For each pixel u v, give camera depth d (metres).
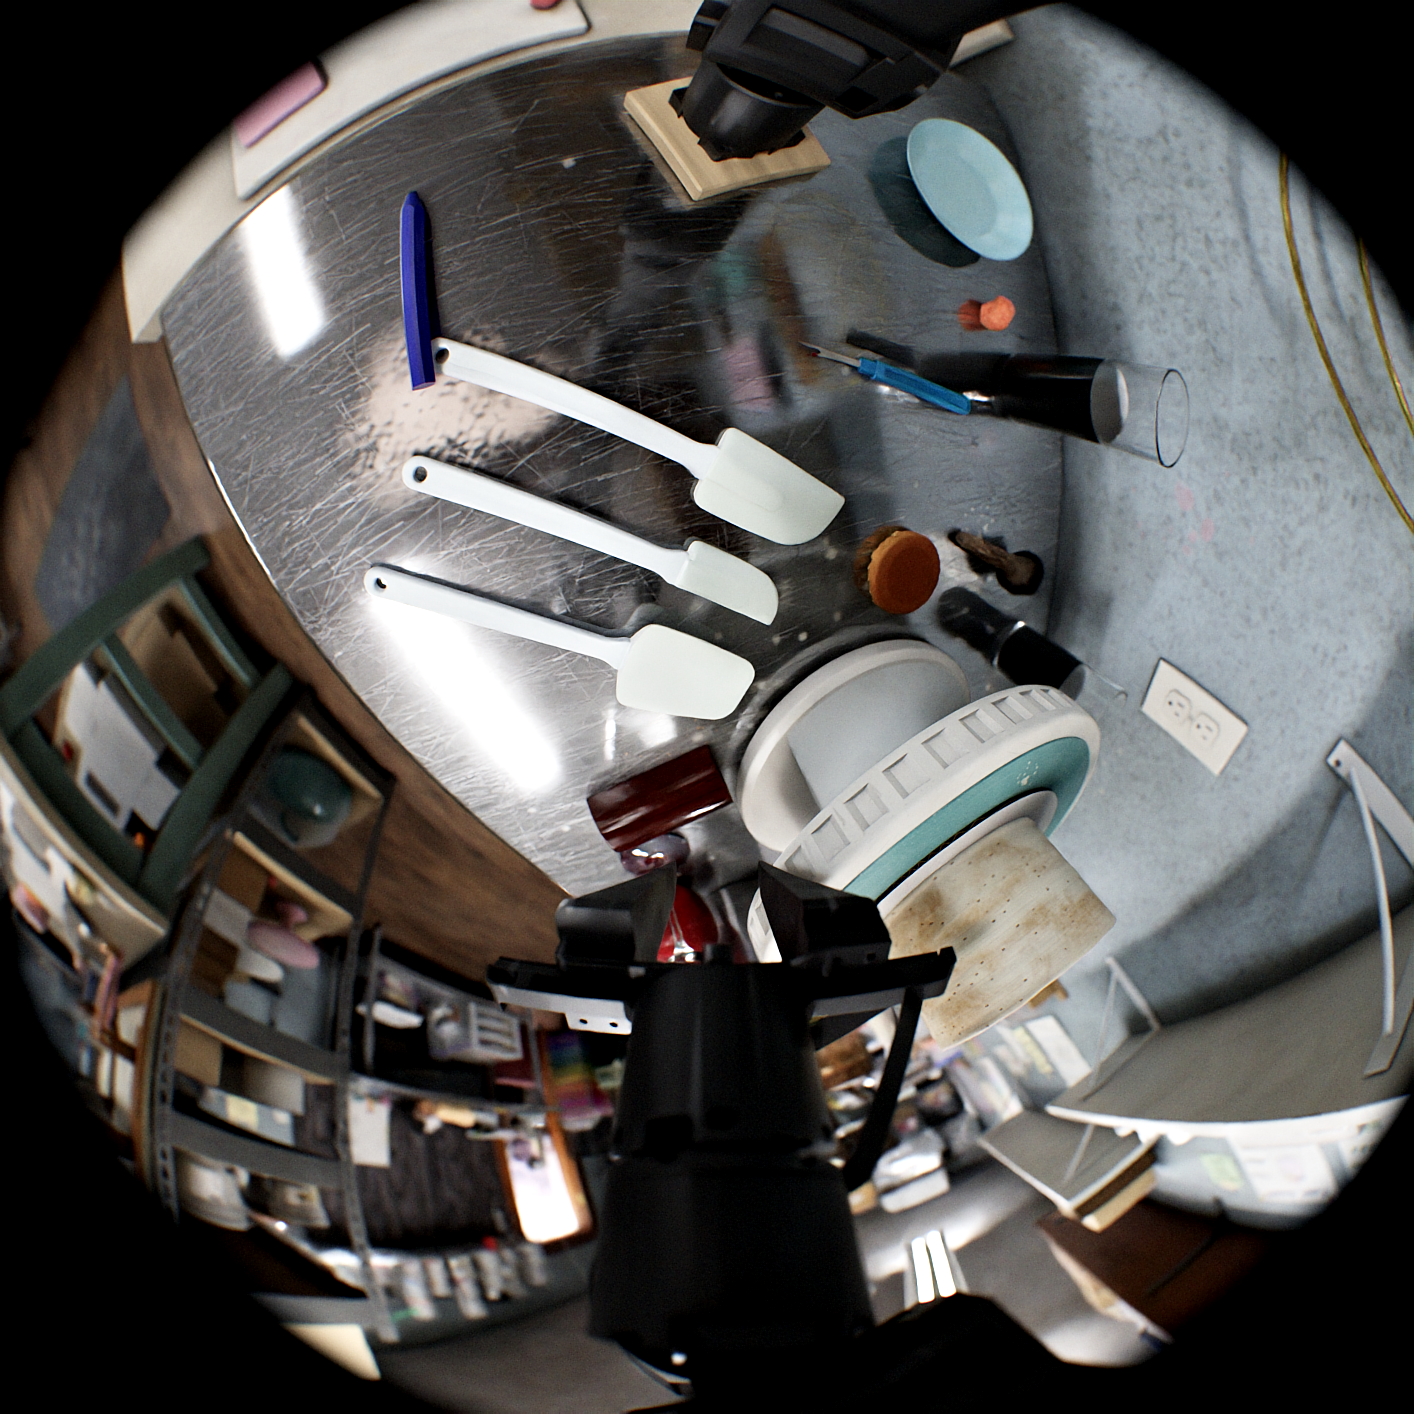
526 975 0.125
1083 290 0.174
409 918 1.634
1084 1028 0.577
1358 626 0.082
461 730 0.260
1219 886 0.259
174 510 0.419
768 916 0.190
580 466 0.200
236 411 0.089
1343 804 0.107
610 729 0.304
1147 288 0.124
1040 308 0.199
